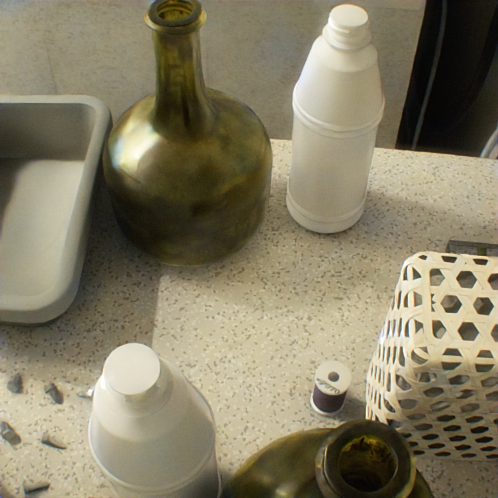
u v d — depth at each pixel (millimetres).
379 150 652
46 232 591
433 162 644
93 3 897
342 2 695
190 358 526
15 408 500
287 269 574
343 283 566
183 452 333
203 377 517
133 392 296
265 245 588
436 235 594
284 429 493
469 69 1204
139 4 893
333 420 497
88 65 987
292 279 568
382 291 561
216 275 570
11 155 642
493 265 360
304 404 504
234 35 921
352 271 573
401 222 602
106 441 325
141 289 562
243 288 563
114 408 308
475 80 904
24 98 608
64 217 600
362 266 576
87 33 939
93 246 587
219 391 511
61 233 590
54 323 543
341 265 576
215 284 565
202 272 572
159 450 322
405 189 624
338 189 546
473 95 933
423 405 368
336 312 550
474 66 1168
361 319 546
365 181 560
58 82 1018
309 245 588
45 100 605
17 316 487
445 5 940
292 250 585
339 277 569
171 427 318
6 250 580
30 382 513
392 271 573
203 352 530
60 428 492
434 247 587
